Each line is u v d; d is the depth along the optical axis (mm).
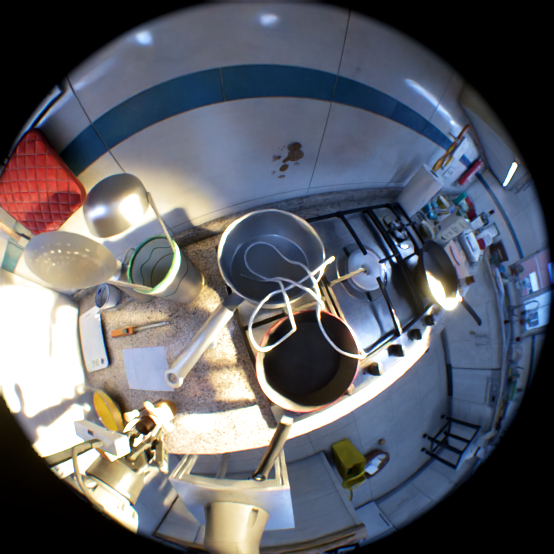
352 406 285
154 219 299
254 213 288
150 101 86
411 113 136
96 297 315
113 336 313
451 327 925
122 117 82
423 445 594
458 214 282
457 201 549
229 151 227
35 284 152
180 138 166
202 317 362
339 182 394
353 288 374
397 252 364
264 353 274
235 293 249
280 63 82
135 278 245
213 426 273
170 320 358
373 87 104
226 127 179
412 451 606
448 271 322
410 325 314
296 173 328
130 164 160
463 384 595
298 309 336
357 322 350
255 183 325
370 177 392
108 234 105
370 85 101
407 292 371
